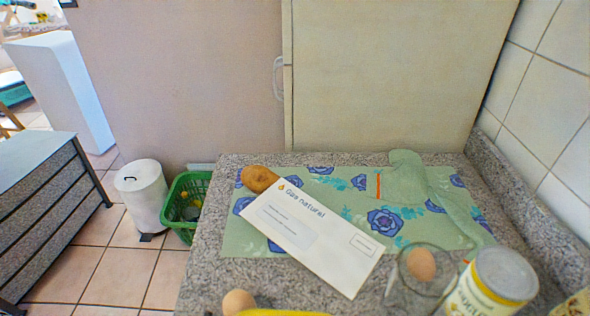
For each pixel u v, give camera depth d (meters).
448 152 0.657
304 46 0.530
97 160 2.107
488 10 0.477
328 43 0.526
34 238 1.239
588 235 0.371
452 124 0.636
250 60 1.258
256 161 0.631
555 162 0.423
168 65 1.258
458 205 0.516
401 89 0.584
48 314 1.193
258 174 0.521
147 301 1.266
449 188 0.560
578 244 0.367
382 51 0.534
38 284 1.304
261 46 1.219
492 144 0.562
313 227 0.469
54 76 1.739
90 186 1.586
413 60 0.544
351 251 0.444
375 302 0.386
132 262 1.427
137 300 1.267
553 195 0.426
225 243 0.465
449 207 0.499
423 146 0.675
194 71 1.282
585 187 0.374
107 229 1.590
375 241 0.460
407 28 0.505
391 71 0.560
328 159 0.635
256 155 0.647
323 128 0.644
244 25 1.160
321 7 0.485
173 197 1.506
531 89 0.466
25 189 1.183
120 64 1.242
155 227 1.524
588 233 0.371
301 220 0.476
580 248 0.361
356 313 0.375
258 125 1.470
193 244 0.463
